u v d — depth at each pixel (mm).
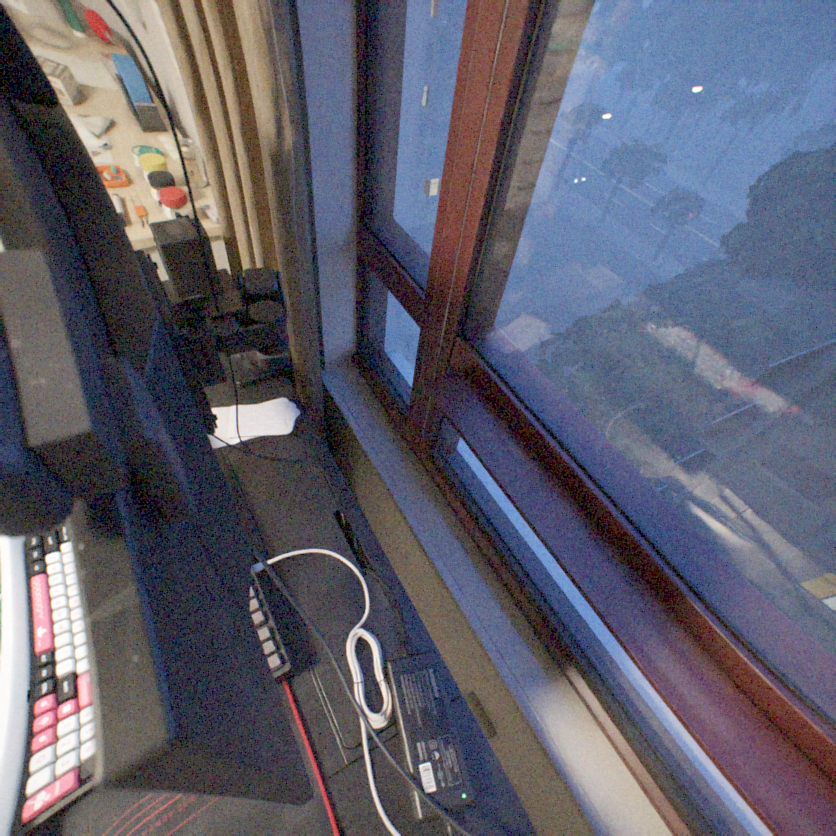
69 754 569
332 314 1057
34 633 647
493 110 515
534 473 636
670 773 676
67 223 271
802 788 461
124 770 91
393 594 717
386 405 1076
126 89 1558
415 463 1032
